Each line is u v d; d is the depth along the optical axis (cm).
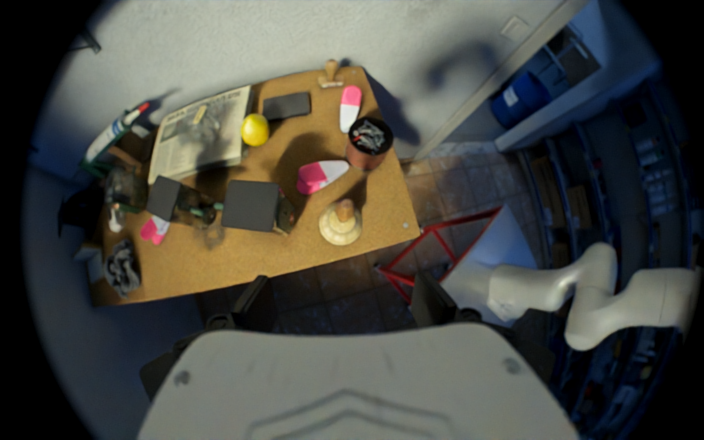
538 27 21.3
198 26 15.1
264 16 21.0
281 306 113.0
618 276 65.3
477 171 150.1
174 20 10.0
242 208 22.8
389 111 72.1
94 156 14.0
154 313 56.0
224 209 22.3
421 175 139.5
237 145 32.3
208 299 103.9
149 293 27.2
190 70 24.2
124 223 26.7
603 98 43.3
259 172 35.9
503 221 56.1
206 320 99.7
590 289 20.2
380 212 38.8
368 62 43.7
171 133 29.5
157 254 29.2
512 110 141.5
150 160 30.6
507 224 56.4
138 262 27.4
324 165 34.9
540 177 141.5
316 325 115.1
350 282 122.1
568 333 21.2
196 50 20.3
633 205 52.8
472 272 51.7
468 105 72.0
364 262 125.1
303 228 36.1
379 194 39.3
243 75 34.7
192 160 30.2
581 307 20.6
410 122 84.2
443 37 35.1
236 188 22.9
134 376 24.8
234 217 22.5
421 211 135.8
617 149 59.0
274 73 38.5
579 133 82.7
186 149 30.1
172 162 29.1
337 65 34.3
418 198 136.7
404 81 54.6
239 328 6.8
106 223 24.7
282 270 34.5
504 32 28.3
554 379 119.2
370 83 53.2
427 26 31.4
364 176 39.2
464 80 55.4
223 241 33.0
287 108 36.9
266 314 9.4
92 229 21.7
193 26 14.3
